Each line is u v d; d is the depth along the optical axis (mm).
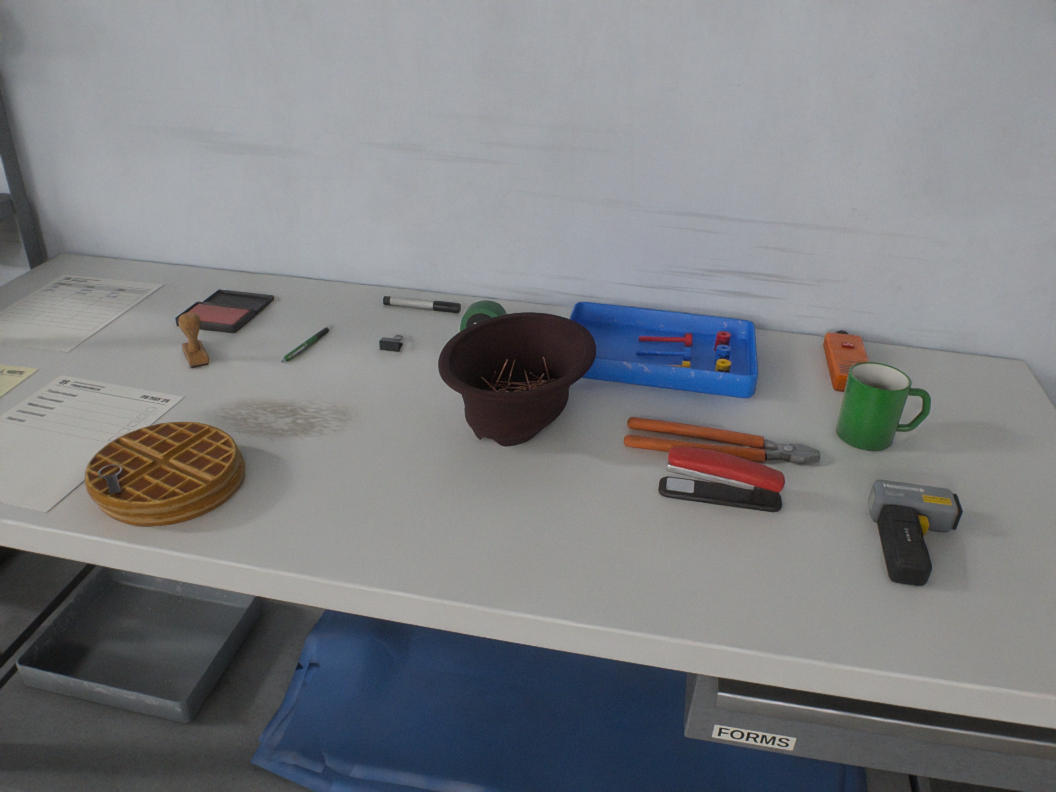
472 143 1400
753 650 808
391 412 1166
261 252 1585
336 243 1544
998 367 1348
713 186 1357
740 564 916
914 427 1125
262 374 1247
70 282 1521
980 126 1229
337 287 1536
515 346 1208
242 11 1361
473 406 1065
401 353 1319
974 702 783
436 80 1358
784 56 1237
